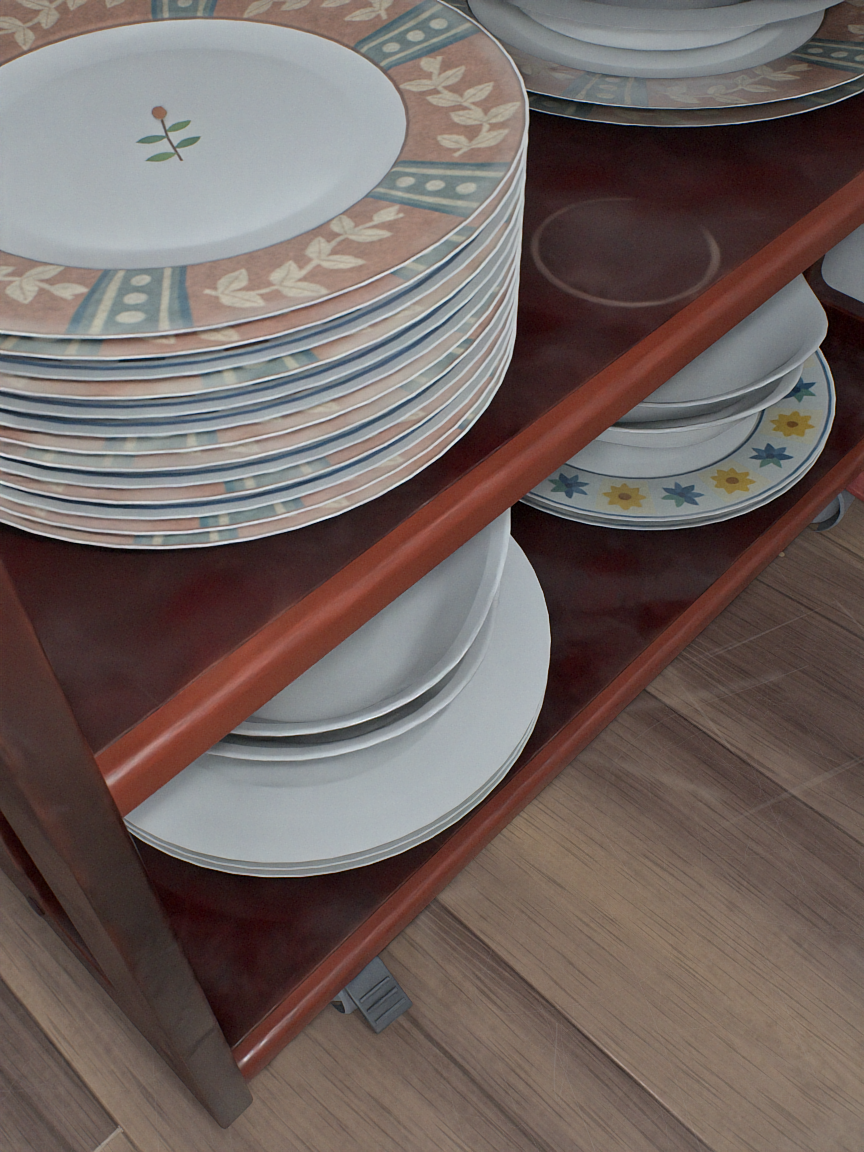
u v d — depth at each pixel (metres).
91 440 0.296
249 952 0.509
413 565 0.344
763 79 0.479
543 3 0.473
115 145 0.336
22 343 0.273
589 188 0.464
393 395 0.315
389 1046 0.569
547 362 0.393
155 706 0.303
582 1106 0.550
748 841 0.639
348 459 0.316
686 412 0.641
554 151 0.482
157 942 0.349
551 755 0.573
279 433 0.296
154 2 0.385
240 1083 0.475
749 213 0.451
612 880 0.625
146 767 0.295
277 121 0.345
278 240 0.302
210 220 0.311
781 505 0.683
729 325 0.426
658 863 0.631
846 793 0.658
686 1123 0.545
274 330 0.274
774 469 0.671
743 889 0.621
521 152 0.325
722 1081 0.557
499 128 0.324
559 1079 0.558
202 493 0.309
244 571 0.333
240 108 0.350
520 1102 0.552
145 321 0.268
